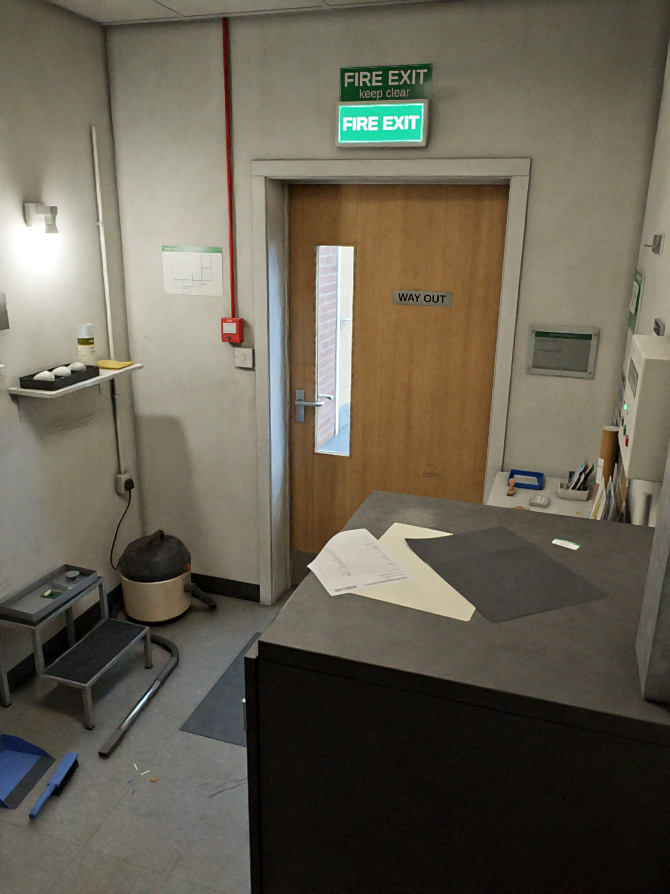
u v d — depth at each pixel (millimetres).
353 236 3067
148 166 3051
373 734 942
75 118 2825
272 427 3247
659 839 854
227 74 2819
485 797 915
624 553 1229
